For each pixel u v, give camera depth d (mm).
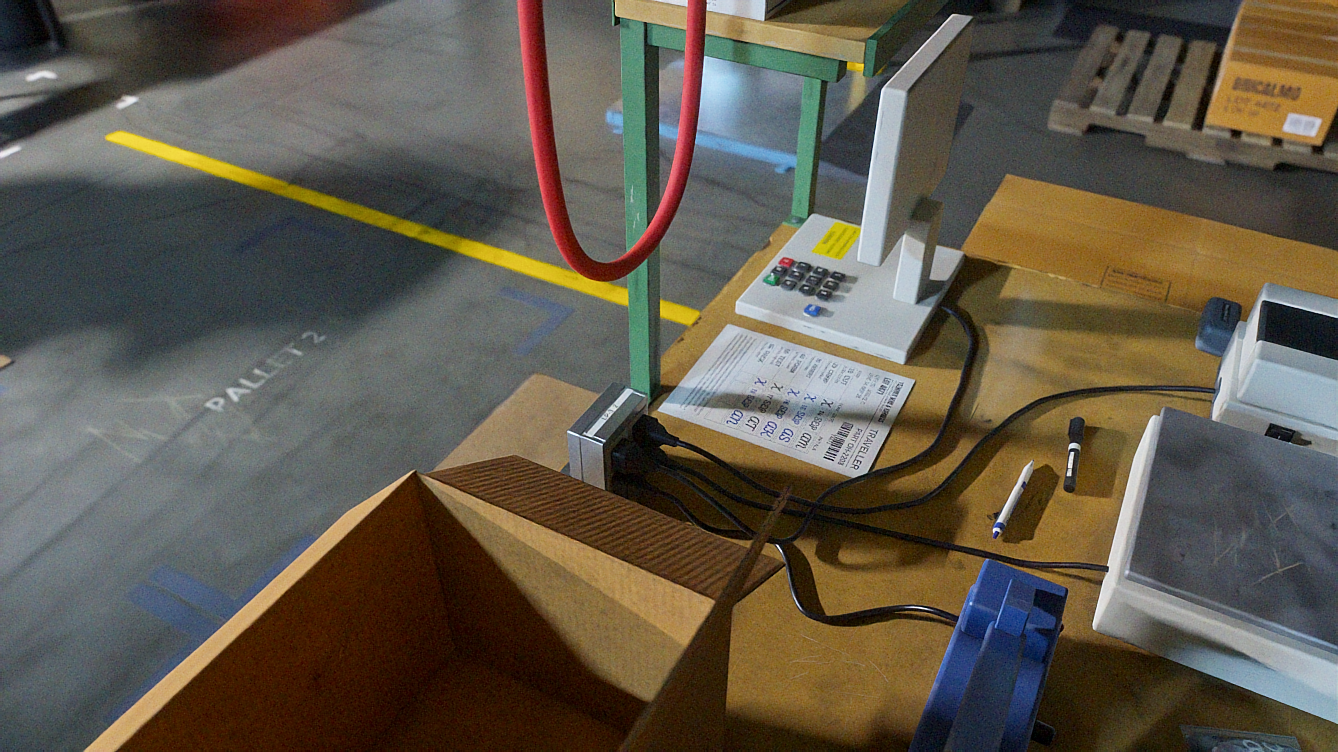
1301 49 3709
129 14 5003
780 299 1423
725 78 4249
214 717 689
